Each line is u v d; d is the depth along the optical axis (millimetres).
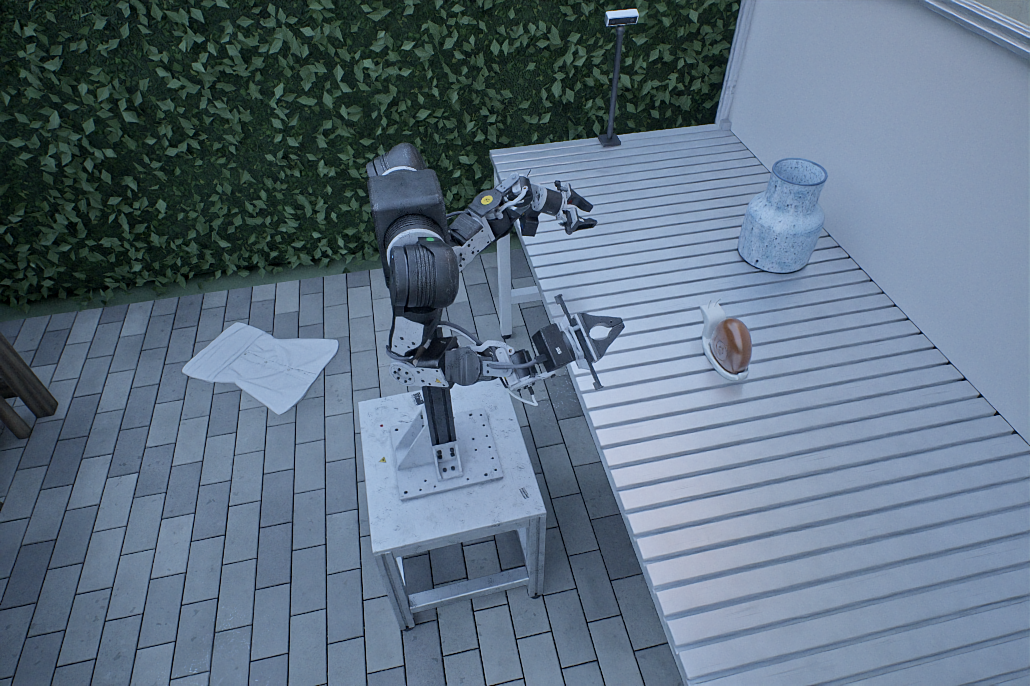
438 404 1437
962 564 1056
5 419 2161
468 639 1755
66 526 2004
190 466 2156
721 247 1662
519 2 2355
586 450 2190
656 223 1739
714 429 1252
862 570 1056
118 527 2006
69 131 2259
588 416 1287
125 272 2659
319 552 1937
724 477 1176
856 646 967
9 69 2152
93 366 2482
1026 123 1128
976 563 1057
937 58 1285
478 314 2675
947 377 1342
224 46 2244
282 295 2768
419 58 2416
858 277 1573
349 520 2010
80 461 2179
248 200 2662
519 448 1626
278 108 2360
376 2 2205
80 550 1947
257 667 1709
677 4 2486
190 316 2678
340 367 2468
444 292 986
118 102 2230
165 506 2050
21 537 1980
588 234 1706
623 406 1294
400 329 1081
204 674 1698
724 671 952
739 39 1925
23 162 2324
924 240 1390
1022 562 1059
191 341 2575
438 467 1558
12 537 1980
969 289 1297
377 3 2195
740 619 996
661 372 1358
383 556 1470
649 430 1252
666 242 1679
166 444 2226
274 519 2015
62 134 2246
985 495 1146
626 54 2581
